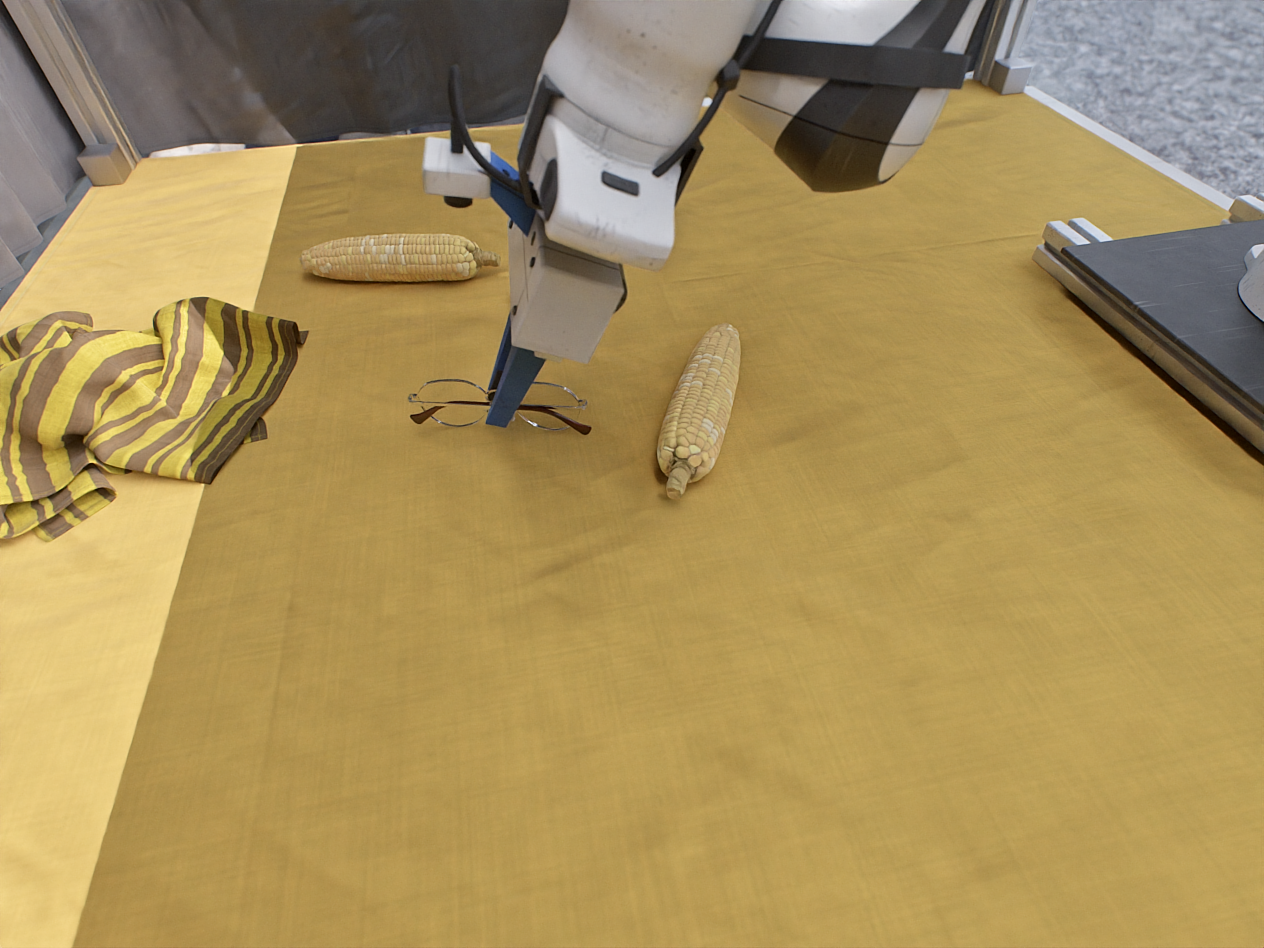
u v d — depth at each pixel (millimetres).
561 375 621
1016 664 422
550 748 393
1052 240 703
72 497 516
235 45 898
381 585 471
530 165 384
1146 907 336
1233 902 337
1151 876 345
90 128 895
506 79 1003
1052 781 375
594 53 344
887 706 405
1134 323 627
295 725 406
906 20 345
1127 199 820
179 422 576
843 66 353
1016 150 921
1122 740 390
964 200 830
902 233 780
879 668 422
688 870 350
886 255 749
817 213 817
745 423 573
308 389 615
